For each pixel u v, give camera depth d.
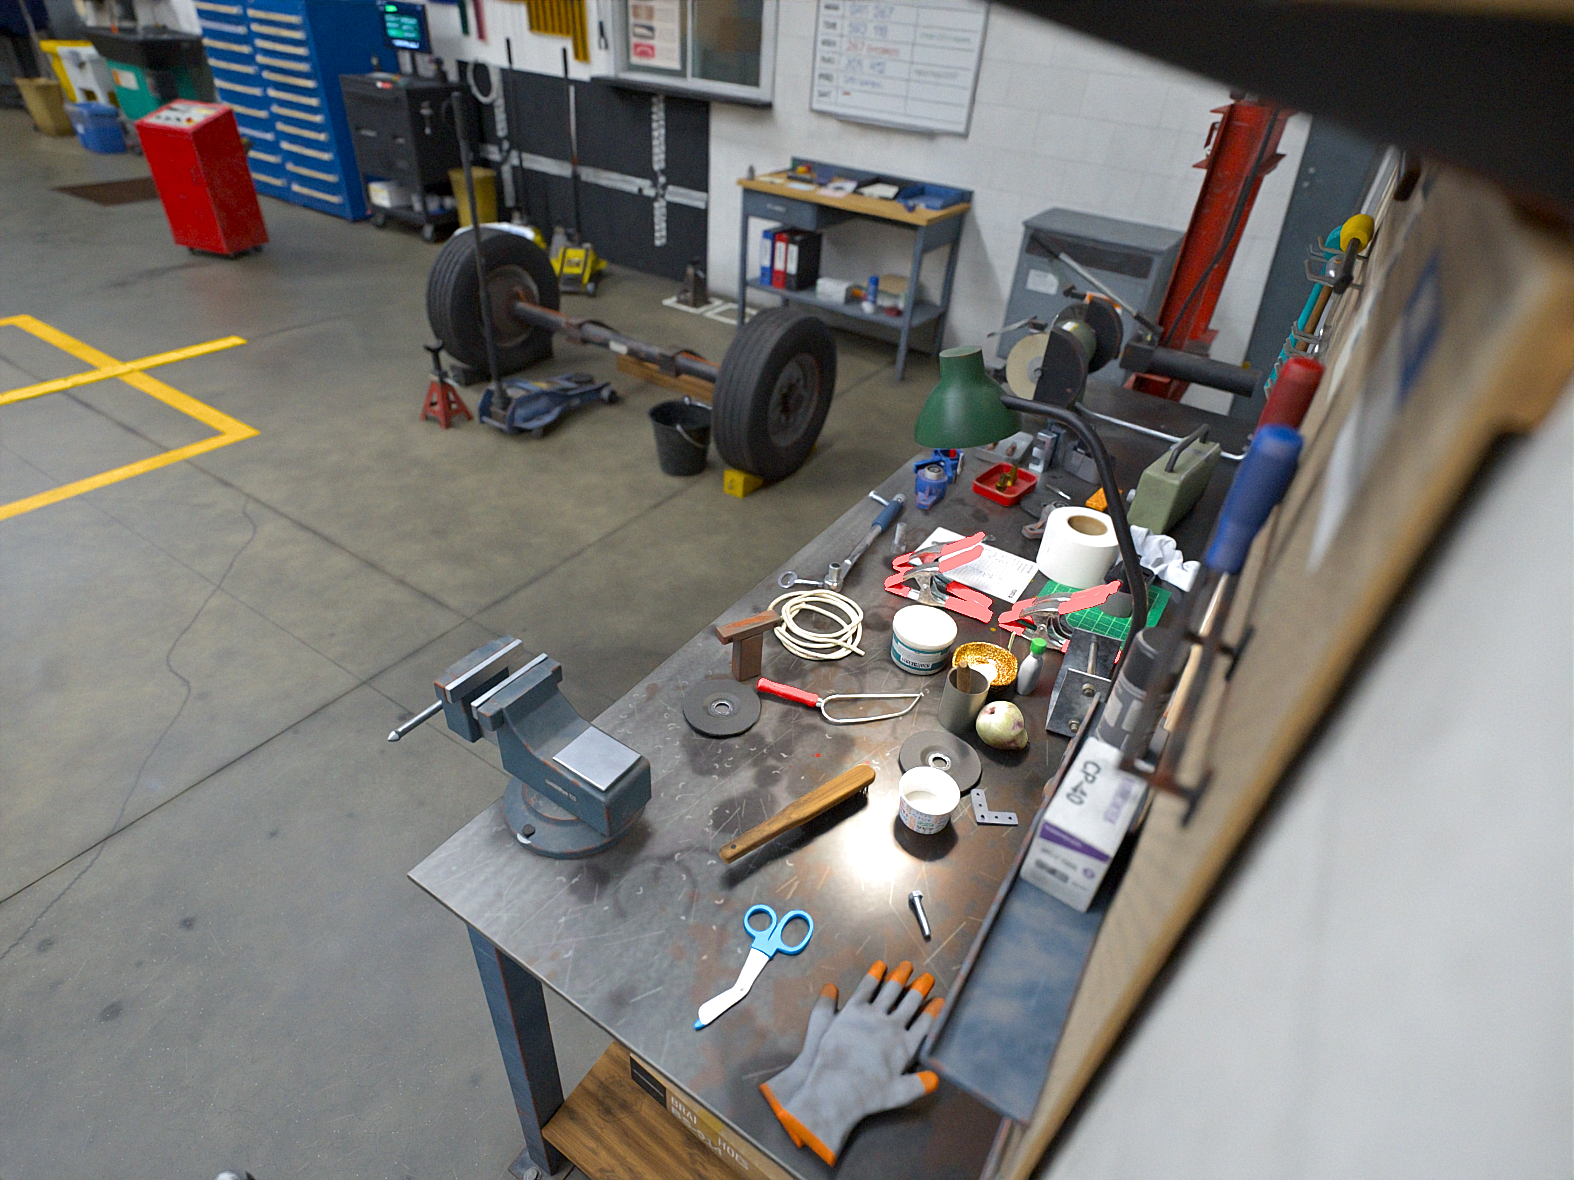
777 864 1.099
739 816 1.158
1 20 8.341
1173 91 4.030
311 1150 1.557
